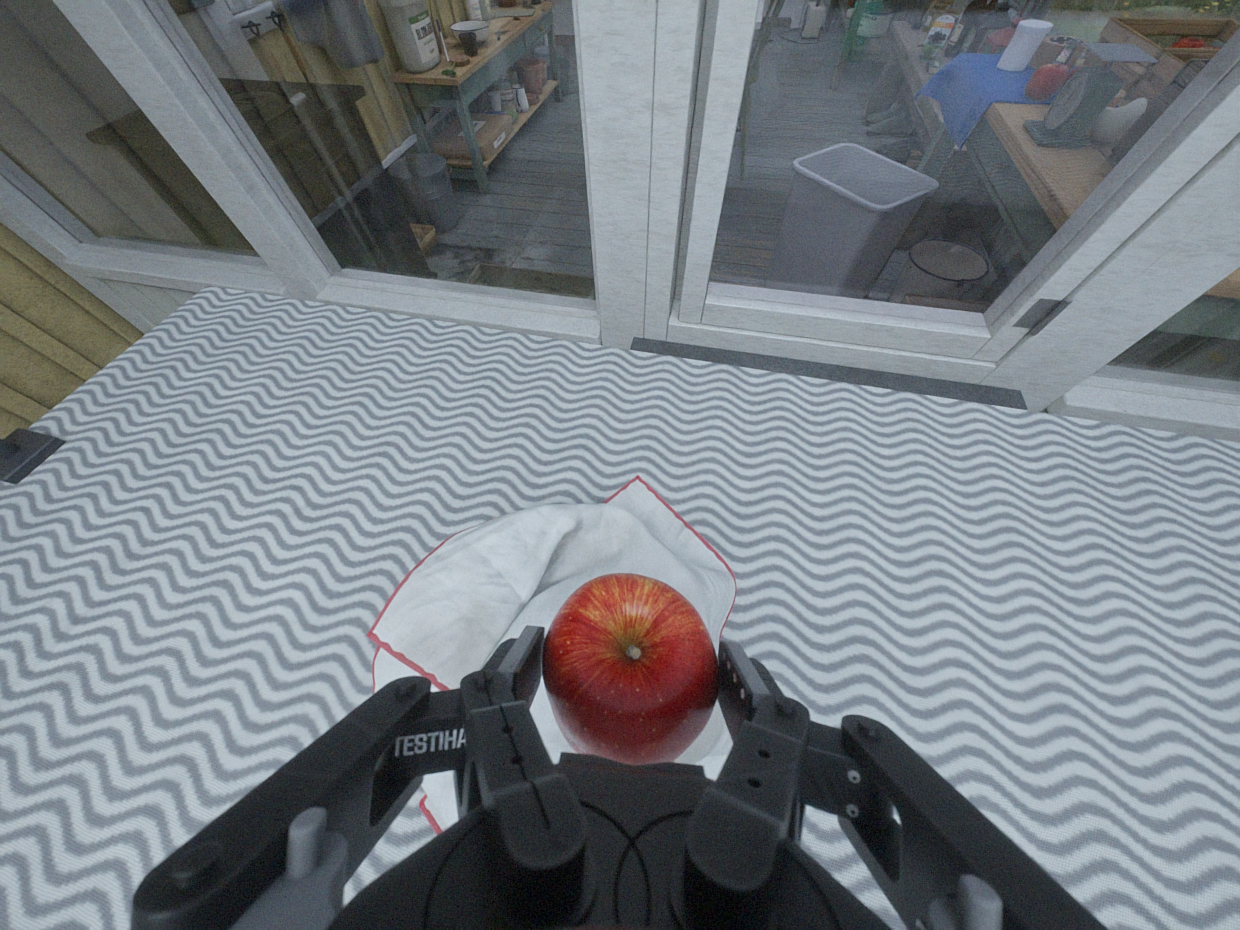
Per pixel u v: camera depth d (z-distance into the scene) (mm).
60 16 949
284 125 987
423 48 1920
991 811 286
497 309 870
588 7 442
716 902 53
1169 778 293
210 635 364
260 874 61
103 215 1070
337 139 1111
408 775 100
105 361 1207
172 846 288
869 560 384
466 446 468
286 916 59
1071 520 399
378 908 55
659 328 778
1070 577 370
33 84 929
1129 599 359
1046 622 351
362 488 441
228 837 63
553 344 555
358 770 81
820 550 390
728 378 513
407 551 401
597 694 125
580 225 2155
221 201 773
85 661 356
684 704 125
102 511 435
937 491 420
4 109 898
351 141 1149
